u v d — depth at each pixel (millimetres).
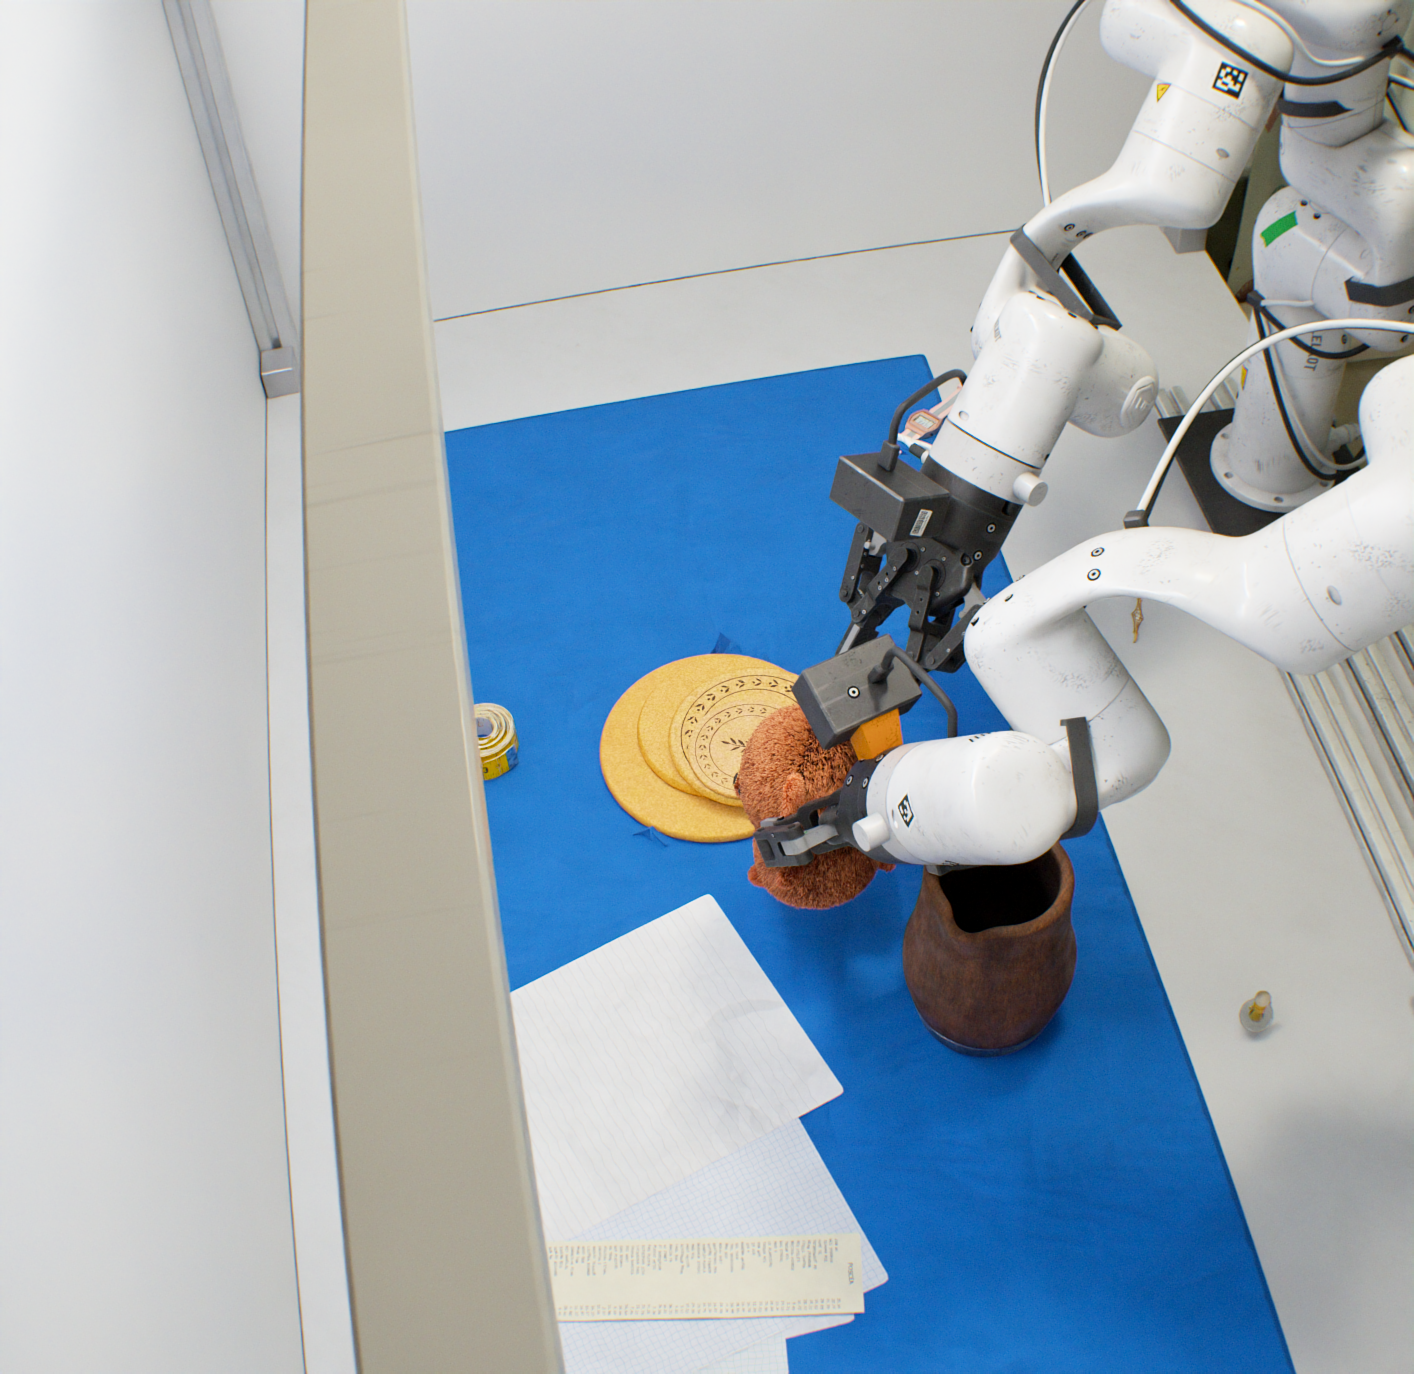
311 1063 1365
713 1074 1341
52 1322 736
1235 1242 1226
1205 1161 1269
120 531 1150
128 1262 870
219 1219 1074
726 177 1855
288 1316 1196
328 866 360
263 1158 1234
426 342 463
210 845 1268
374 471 433
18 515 923
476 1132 321
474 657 1617
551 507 1732
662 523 1709
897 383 1818
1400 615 890
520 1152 319
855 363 1841
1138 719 1009
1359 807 1423
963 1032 1289
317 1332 1223
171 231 1459
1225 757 1501
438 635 397
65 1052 847
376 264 487
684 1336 1210
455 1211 311
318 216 504
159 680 1198
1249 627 922
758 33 1723
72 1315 765
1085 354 1163
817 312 1898
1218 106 1146
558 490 1746
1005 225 1969
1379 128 1309
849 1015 1368
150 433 1283
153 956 1054
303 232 500
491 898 355
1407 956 1362
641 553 1686
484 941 347
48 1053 821
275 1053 1351
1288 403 1515
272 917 1446
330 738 381
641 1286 1235
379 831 365
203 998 1159
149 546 1229
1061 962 1261
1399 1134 1268
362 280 482
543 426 1807
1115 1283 1215
